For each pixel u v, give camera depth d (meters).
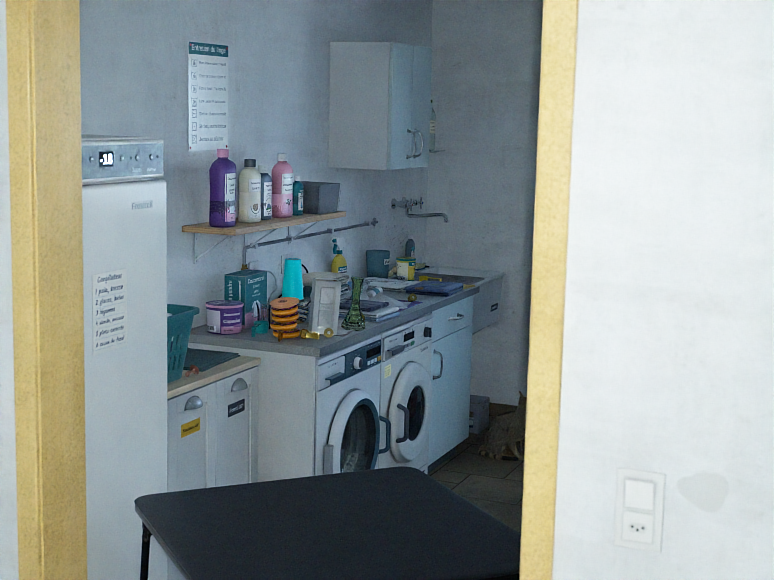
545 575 2.221
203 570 2.802
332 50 5.799
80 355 2.768
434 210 7.150
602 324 2.133
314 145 5.735
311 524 3.128
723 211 2.027
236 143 5.064
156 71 4.485
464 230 7.092
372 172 6.389
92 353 3.116
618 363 2.131
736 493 2.078
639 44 2.047
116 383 3.224
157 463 3.439
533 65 6.805
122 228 3.194
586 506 2.187
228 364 4.385
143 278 3.302
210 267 4.950
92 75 4.135
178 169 4.673
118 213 3.172
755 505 2.068
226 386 4.301
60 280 2.680
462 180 7.058
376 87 5.733
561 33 2.083
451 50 6.984
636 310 2.106
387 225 6.635
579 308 2.146
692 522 2.115
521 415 6.208
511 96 6.878
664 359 2.098
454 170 7.070
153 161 3.310
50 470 2.701
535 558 2.224
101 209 3.103
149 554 3.438
